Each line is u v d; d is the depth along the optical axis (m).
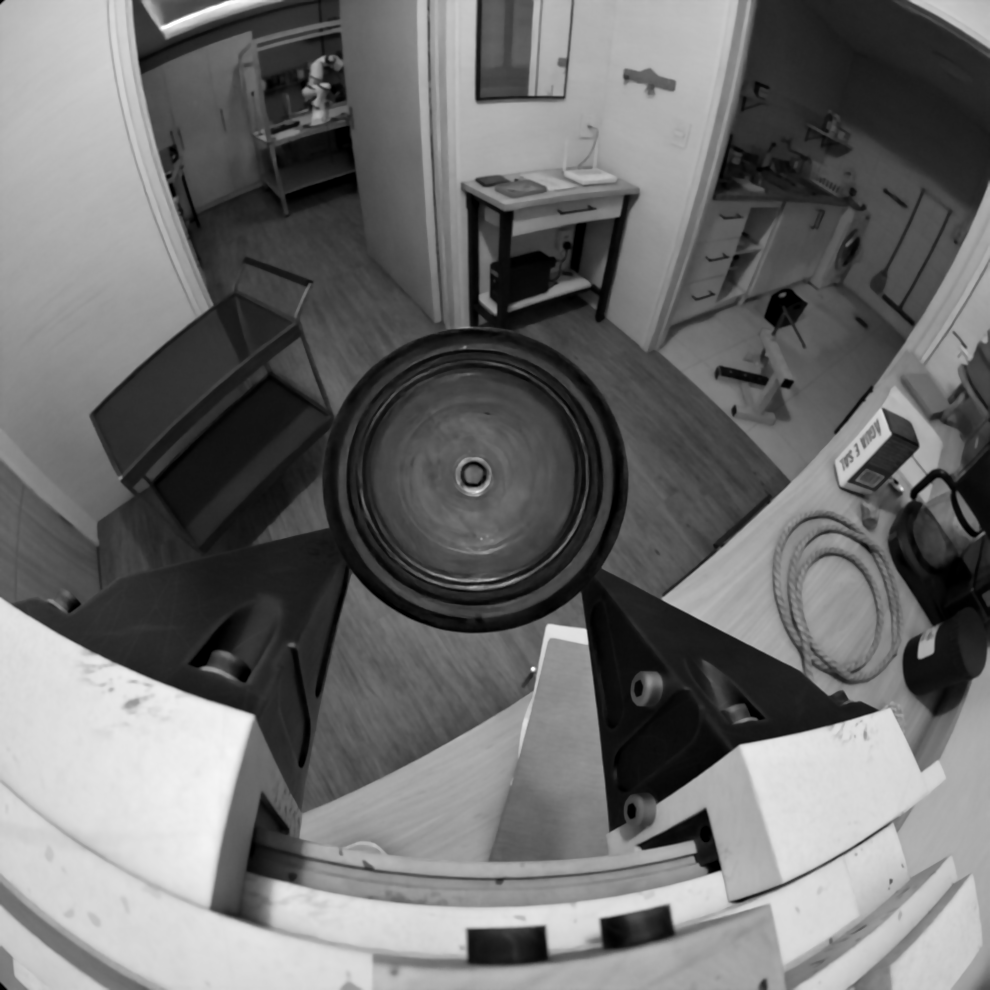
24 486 0.955
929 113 1.056
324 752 1.133
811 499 0.598
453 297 1.912
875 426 0.519
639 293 1.936
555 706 0.443
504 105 1.229
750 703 0.055
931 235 1.833
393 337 2.098
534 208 1.420
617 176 1.610
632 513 1.612
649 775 0.059
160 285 1.060
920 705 0.404
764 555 0.547
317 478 1.651
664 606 0.089
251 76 2.481
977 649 0.320
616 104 1.332
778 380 1.619
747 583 0.525
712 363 2.096
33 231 0.551
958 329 0.710
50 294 0.750
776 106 1.456
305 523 1.547
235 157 3.200
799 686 0.060
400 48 1.019
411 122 1.289
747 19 0.629
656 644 0.071
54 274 0.718
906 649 0.449
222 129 2.820
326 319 2.190
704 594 0.517
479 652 1.335
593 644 0.093
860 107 1.624
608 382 1.968
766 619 0.498
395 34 0.976
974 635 0.332
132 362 1.176
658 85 1.107
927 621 0.477
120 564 1.394
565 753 0.415
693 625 0.081
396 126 1.394
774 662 0.069
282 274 1.100
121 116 0.519
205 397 0.961
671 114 1.173
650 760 0.061
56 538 1.103
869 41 0.811
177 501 1.279
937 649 0.374
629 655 0.076
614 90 1.283
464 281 1.884
